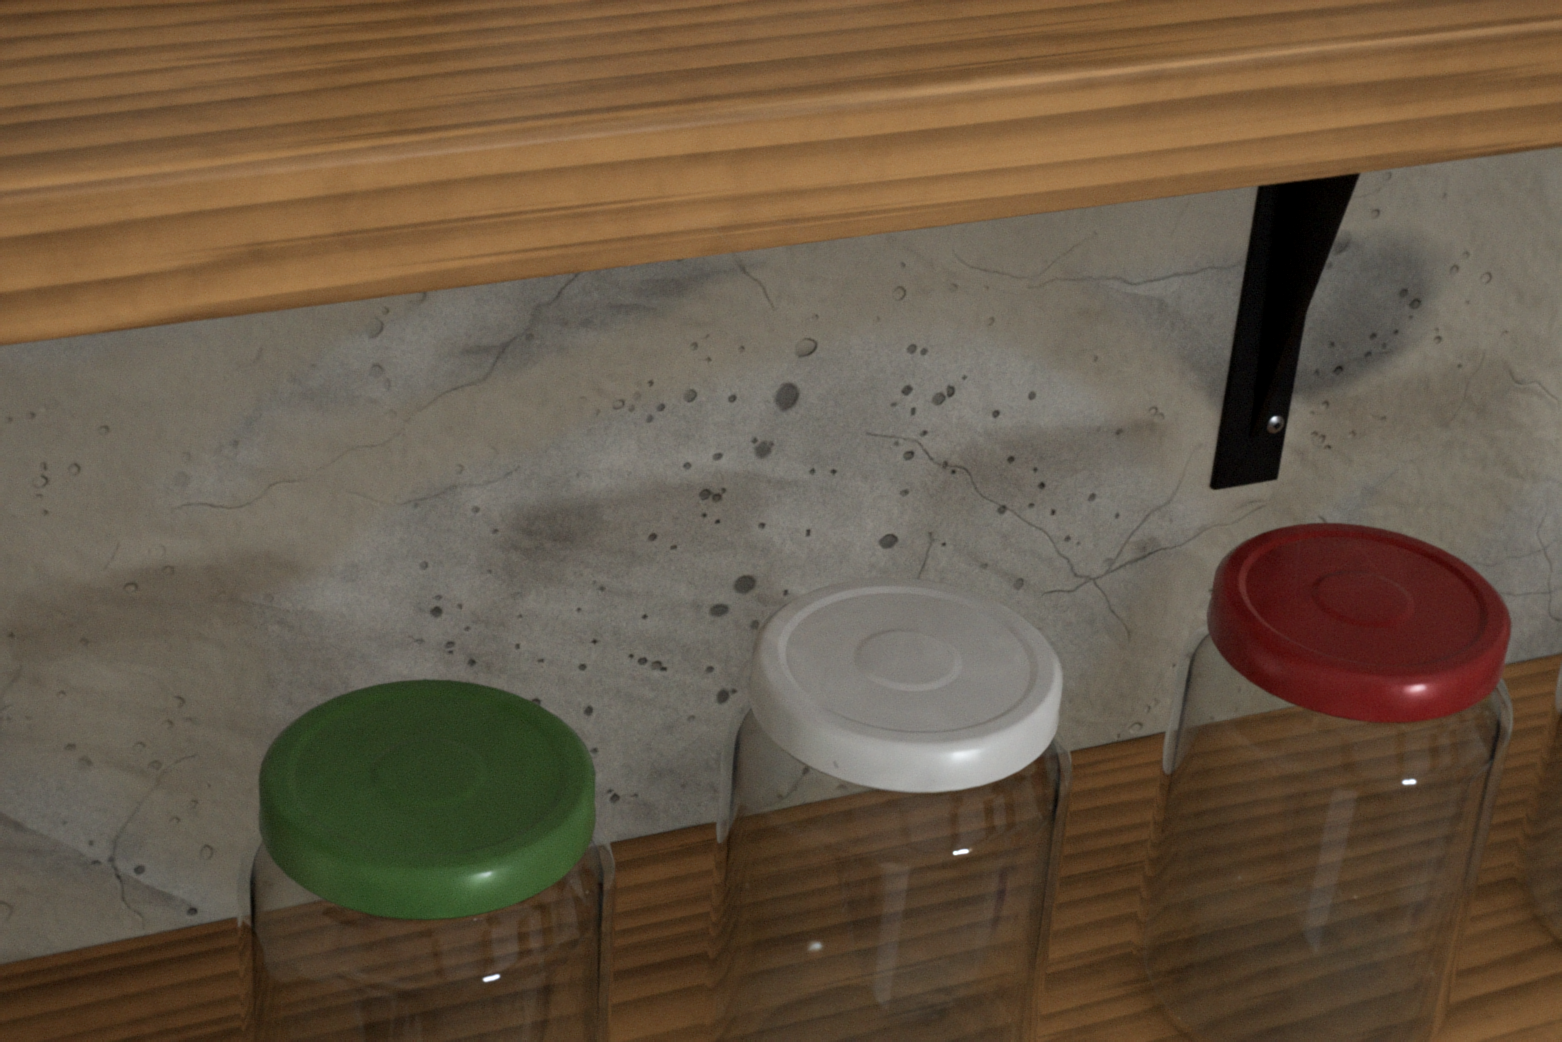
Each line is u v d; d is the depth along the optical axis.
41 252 0.461
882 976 0.804
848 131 0.507
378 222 0.481
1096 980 0.808
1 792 0.760
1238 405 0.852
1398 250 0.848
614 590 0.802
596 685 0.816
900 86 0.508
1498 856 0.866
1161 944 0.823
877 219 0.518
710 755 0.845
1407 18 0.549
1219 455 0.859
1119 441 0.844
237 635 0.763
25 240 0.459
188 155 0.467
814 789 0.867
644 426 0.779
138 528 0.736
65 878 0.781
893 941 0.817
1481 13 0.553
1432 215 0.846
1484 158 0.843
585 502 0.784
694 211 0.503
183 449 0.730
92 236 0.463
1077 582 0.865
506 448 0.766
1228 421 0.854
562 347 0.757
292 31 0.511
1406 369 0.873
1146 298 0.822
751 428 0.792
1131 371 0.833
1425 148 0.558
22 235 0.459
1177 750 0.901
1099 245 0.806
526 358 0.754
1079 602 0.870
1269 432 0.861
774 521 0.811
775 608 0.827
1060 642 0.875
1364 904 0.843
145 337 0.710
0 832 0.766
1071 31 0.533
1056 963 0.813
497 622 0.793
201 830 0.790
